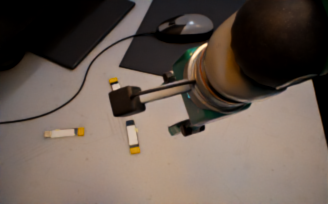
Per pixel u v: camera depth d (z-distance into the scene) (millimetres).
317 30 250
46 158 662
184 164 651
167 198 614
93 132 693
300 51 250
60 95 747
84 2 904
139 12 896
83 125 703
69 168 650
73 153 667
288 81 267
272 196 614
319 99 1651
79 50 806
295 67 256
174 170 644
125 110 345
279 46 251
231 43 282
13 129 700
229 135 685
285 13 249
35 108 729
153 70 779
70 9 889
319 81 1713
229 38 309
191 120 398
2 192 625
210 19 872
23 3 661
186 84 350
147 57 802
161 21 870
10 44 837
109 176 639
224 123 701
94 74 779
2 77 778
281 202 607
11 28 659
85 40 825
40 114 720
